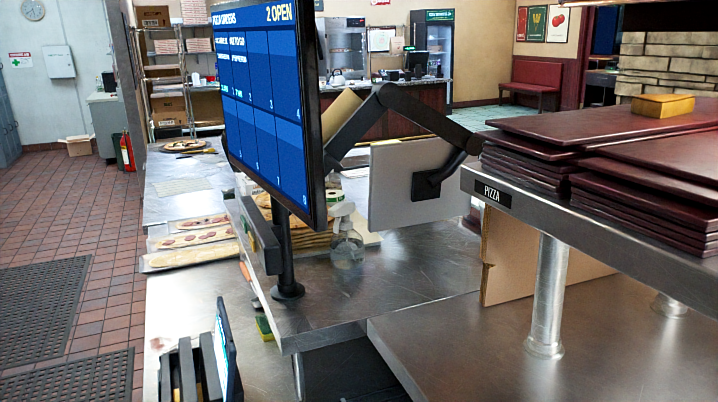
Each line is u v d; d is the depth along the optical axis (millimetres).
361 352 1296
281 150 762
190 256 1865
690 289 510
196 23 7834
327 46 8377
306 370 1235
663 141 688
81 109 7995
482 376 854
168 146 3672
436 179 1241
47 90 7752
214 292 1620
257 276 1229
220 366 1138
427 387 833
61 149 8049
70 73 7665
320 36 8542
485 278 1034
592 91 7427
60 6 7492
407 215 1298
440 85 7224
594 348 916
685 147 653
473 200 1482
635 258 567
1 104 7194
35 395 2532
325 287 1165
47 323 3164
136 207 5235
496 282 1041
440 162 1260
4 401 2506
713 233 506
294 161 719
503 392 816
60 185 6106
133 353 2839
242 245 1411
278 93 726
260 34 747
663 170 578
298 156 701
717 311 487
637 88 2738
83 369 2716
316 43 629
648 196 560
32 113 7772
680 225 527
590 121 790
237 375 1092
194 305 1547
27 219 5005
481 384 836
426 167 1251
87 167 6893
